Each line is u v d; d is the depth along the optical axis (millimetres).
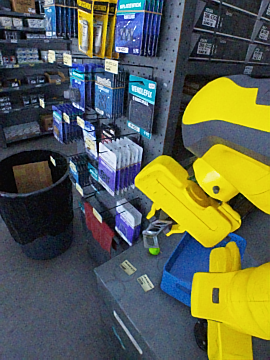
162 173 368
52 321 1204
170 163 377
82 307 1295
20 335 1127
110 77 626
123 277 677
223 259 373
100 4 533
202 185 344
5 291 1318
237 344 298
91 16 510
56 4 670
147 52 497
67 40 2733
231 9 571
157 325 558
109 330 850
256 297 218
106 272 686
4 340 1103
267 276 215
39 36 2512
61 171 1596
